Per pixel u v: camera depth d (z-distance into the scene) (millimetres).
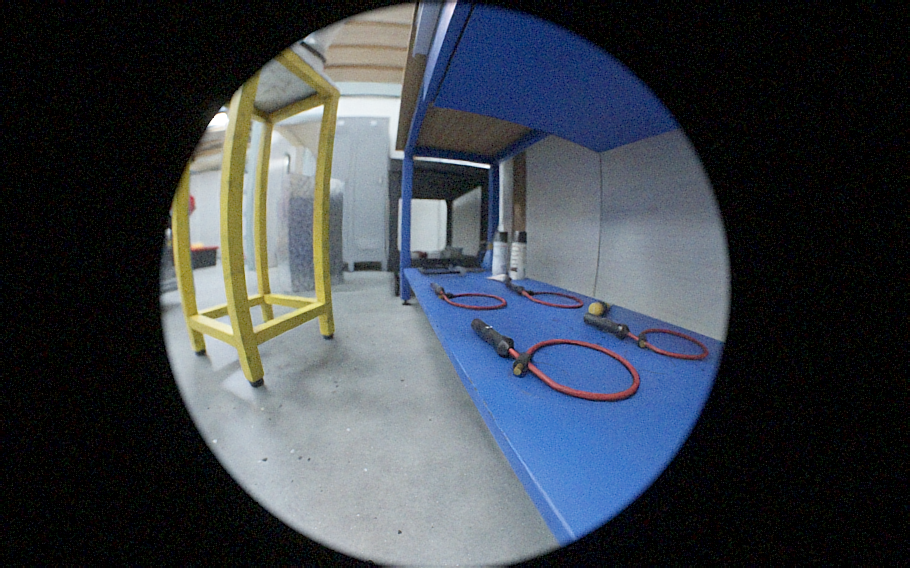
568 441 138
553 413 172
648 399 166
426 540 179
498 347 275
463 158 1138
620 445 123
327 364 582
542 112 352
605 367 239
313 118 2285
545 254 964
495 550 165
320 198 637
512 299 586
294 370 526
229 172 317
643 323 385
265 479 216
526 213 1089
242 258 385
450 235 2261
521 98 318
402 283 1188
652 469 94
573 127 384
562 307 507
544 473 113
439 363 637
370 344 735
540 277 1007
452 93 322
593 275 700
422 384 532
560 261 869
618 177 553
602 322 352
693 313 363
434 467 297
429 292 642
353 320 950
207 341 577
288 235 1297
